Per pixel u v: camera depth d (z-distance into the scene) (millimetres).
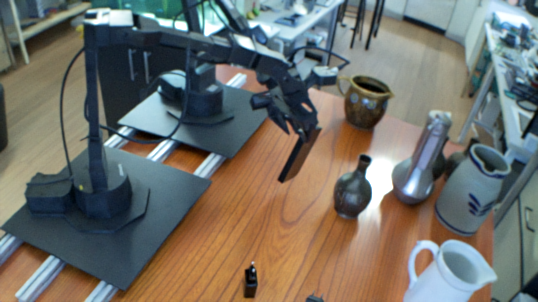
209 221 953
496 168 813
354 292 834
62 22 3898
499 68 1725
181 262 887
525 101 1506
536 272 1009
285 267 874
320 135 1152
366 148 1120
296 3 1968
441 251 654
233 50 645
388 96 1058
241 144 1064
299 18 1797
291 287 844
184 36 615
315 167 1064
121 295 844
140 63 1792
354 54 3278
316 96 1291
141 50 1726
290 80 700
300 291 838
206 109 1108
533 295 1055
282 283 851
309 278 856
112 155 1049
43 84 2978
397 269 866
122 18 583
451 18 3639
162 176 993
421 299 721
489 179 774
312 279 855
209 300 832
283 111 773
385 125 1200
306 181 1030
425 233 928
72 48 3391
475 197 822
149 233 887
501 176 756
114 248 867
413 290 750
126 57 1801
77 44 3444
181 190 962
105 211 888
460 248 679
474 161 784
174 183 977
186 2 893
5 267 895
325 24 3144
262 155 1092
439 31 3928
